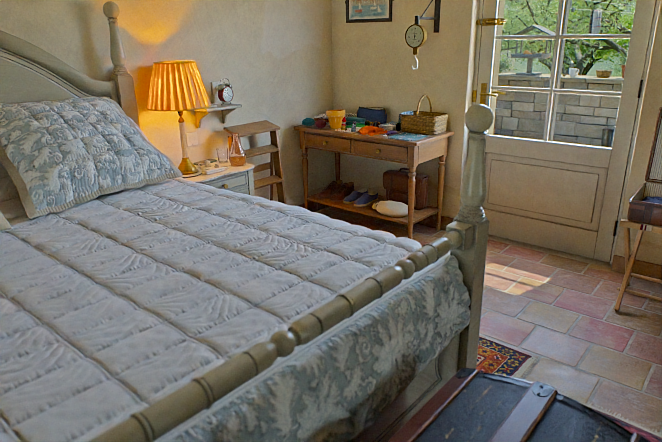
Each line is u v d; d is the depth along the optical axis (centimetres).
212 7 328.8
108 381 109.0
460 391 130.0
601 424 116.1
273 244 177.8
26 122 215.6
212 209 214.2
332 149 386.1
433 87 373.5
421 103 383.1
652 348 247.2
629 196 310.3
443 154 371.5
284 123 397.8
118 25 286.0
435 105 376.3
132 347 120.0
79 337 124.4
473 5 339.9
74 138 221.7
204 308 136.6
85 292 145.7
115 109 257.2
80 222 202.0
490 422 116.0
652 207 253.0
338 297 122.3
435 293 156.0
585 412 118.6
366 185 437.3
